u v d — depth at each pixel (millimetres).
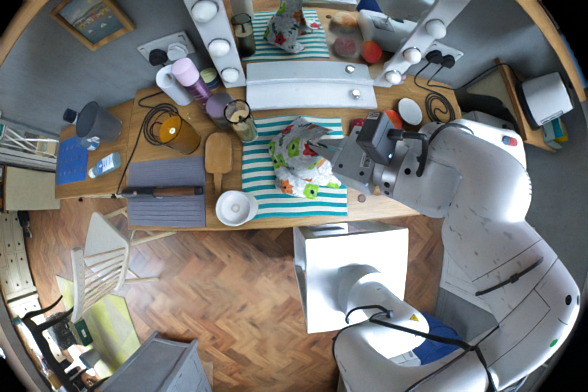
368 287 411
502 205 96
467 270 126
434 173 190
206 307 1268
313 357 1256
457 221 142
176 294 1270
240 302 1272
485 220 111
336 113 548
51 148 1236
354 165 273
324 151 331
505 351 52
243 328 1264
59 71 269
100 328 1233
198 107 547
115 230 852
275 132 542
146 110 547
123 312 1249
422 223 1297
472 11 186
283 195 537
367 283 427
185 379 884
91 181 577
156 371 792
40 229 1268
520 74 290
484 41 262
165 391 633
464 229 132
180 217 533
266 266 1283
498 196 99
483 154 115
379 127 185
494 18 159
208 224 535
